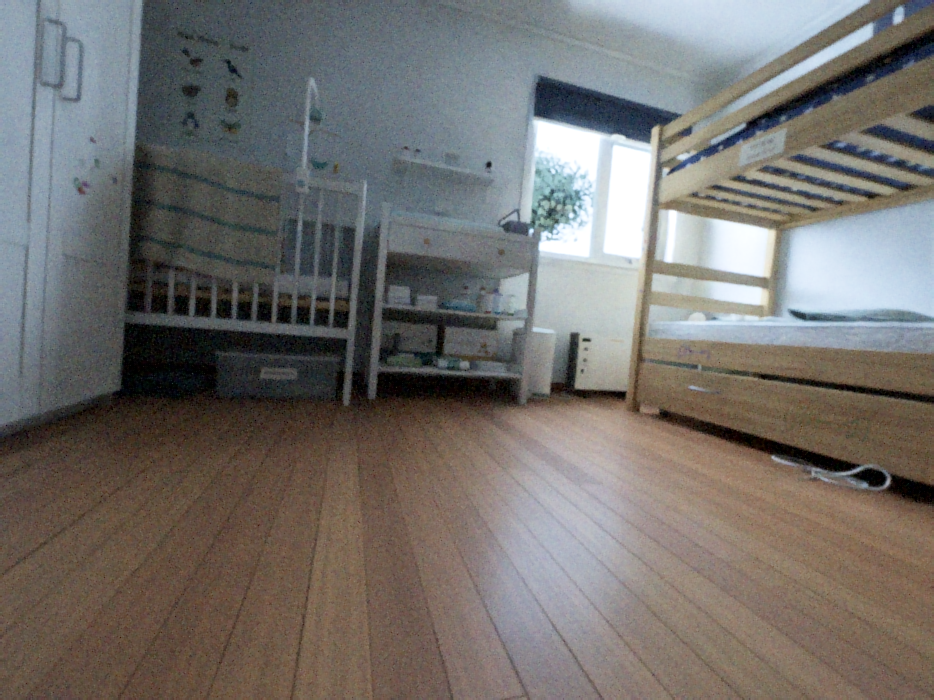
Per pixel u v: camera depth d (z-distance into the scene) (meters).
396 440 1.400
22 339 1.073
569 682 0.473
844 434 1.394
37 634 0.478
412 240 2.117
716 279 2.553
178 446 1.157
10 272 1.022
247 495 0.885
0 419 1.018
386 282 2.646
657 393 2.239
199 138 2.321
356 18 2.512
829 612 0.646
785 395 1.589
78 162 1.238
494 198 2.811
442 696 0.442
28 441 1.098
